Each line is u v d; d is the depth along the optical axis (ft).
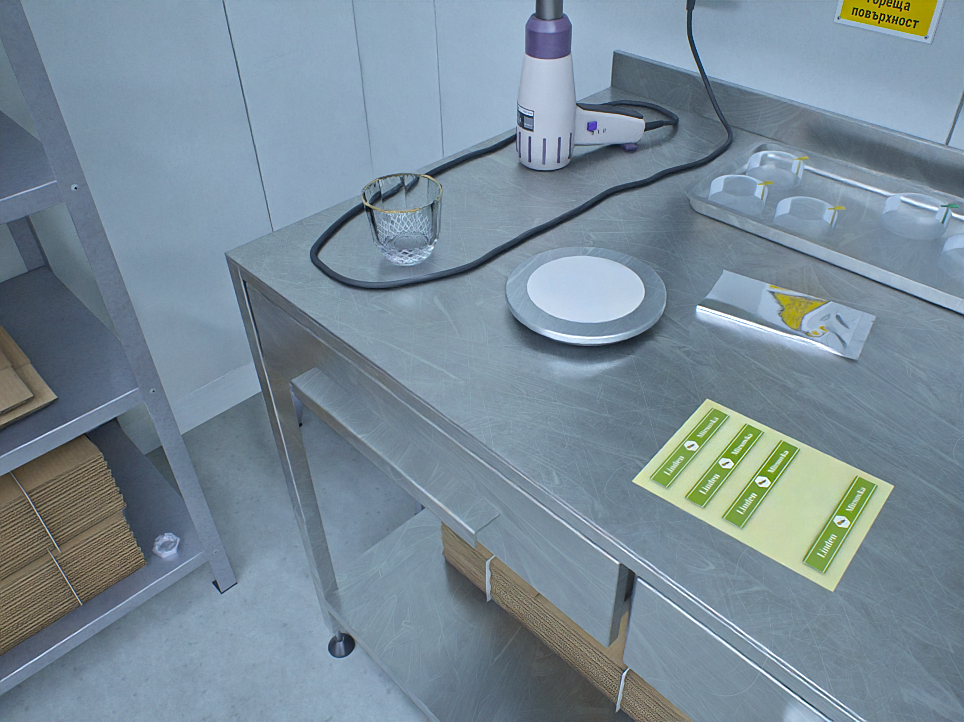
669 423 2.338
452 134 5.689
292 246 3.156
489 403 2.422
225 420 6.583
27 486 4.188
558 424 2.345
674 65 4.099
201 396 6.465
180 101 5.252
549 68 3.324
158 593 5.301
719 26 3.817
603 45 4.367
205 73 5.285
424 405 2.459
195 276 5.938
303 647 4.973
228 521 5.761
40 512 4.263
